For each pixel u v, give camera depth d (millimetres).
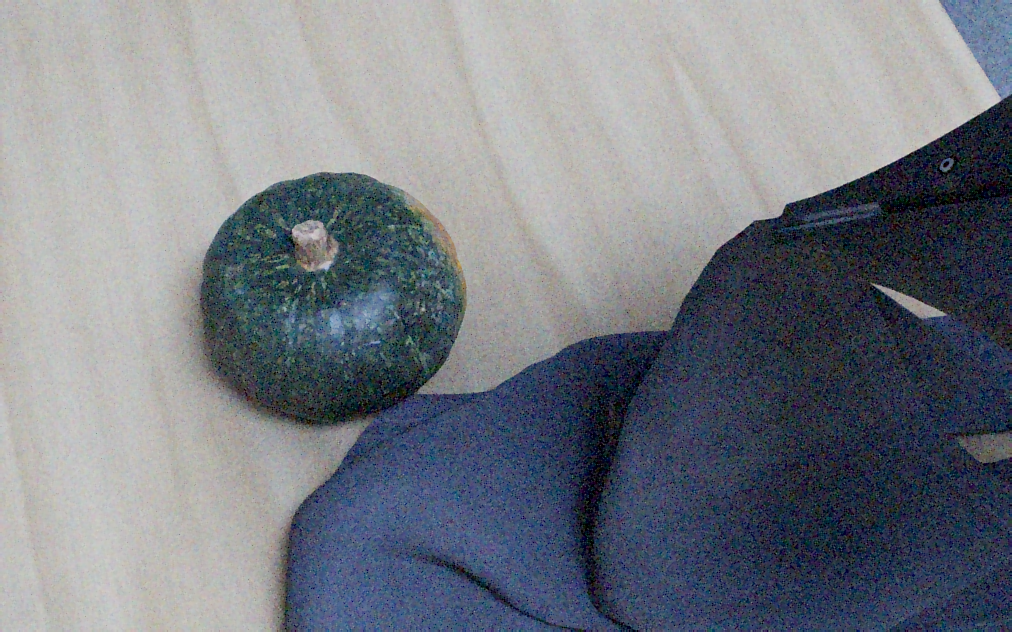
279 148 490
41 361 449
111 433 438
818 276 324
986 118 268
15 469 431
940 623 410
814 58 512
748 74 508
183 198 480
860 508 408
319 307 404
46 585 414
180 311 459
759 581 399
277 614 411
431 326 413
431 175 485
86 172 484
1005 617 411
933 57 513
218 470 432
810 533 406
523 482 415
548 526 413
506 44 513
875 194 280
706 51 513
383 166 487
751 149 492
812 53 513
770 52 513
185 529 423
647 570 389
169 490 429
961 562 406
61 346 452
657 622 393
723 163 489
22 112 496
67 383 446
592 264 469
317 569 389
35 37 513
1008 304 239
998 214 252
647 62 510
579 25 518
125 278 464
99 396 444
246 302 407
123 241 471
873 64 511
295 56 510
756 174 487
